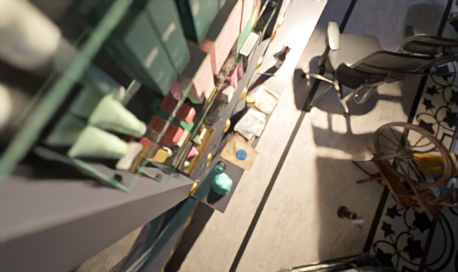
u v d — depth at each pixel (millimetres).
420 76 2304
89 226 262
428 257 1919
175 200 792
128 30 243
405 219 1991
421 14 2473
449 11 2477
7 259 164
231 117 1391
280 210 2023
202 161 1137
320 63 1838
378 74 1497
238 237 1976
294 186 2070
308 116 2222
